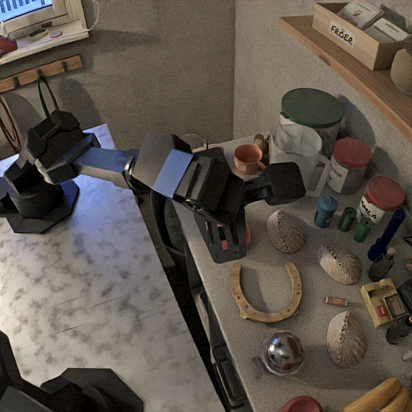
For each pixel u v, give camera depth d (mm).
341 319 645
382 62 553
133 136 1767
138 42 1398
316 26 665
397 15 603
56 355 622
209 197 346
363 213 771
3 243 793
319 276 725
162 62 1509
